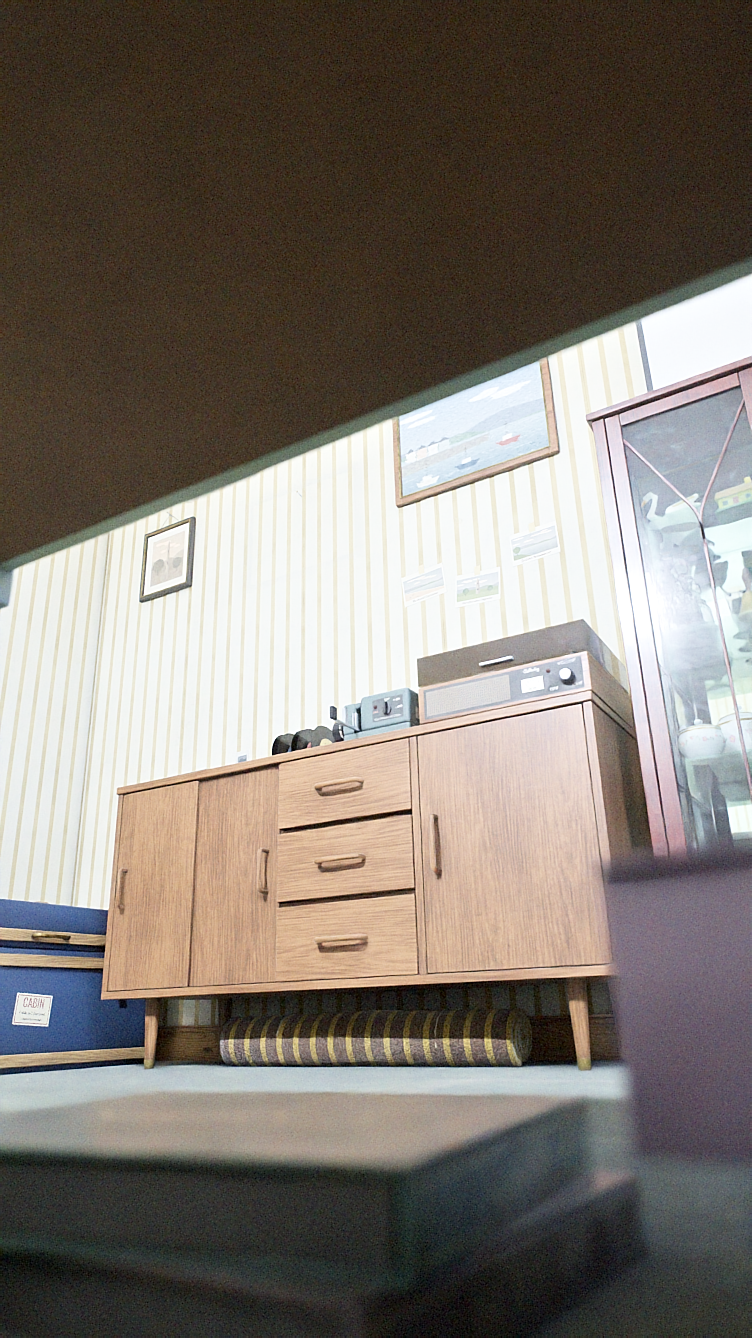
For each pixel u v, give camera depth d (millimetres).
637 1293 359
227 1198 295
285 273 613
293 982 1994
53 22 455
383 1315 255
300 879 2069
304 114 505
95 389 719
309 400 739
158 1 447
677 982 224
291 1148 309
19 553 965
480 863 1849
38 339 665
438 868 1896
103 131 511
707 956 222
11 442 781
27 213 562
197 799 2325
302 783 2153
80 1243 314
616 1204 402
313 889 2042
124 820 2437
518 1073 1659
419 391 733
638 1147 218
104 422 759
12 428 763
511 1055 1838
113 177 539
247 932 2117
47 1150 328
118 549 3564
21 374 700
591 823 1753
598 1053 2020
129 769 3133
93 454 801
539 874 1776
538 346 687
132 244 586
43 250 589
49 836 3048
